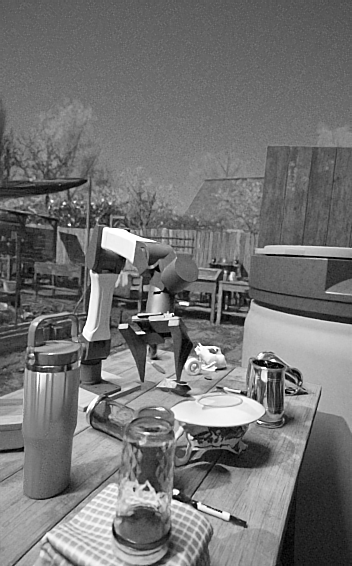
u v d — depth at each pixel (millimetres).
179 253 670
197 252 9612
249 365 992
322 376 1312
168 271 665
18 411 747
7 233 9464
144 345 713
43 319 569
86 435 791
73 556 406
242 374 1267
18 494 601
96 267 925
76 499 594
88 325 989
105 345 1002
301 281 1357
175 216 10835
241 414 697
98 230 892
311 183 2280
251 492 640
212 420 667
